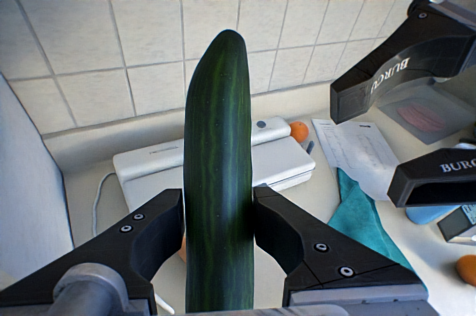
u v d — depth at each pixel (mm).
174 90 545
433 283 491
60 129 492
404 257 515
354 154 696
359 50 717
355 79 145
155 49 466
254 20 513
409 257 520
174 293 424
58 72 423
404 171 110
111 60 446
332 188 611
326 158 673
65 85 441
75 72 434
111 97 493
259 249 492
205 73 136
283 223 114
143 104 535
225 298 121
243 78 143
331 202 584
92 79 454
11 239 258
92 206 505
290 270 113
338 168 636
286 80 673
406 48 146
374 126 791
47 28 377
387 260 87
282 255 119
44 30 377
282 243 117
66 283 63
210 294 121
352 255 89
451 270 513
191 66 523
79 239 461
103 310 60
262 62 596
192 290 129
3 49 373
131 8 405
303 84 714
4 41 367
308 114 787
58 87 438
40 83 422
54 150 502
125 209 510
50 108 457
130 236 99
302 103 748
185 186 141
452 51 146
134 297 71
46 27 376
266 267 471
